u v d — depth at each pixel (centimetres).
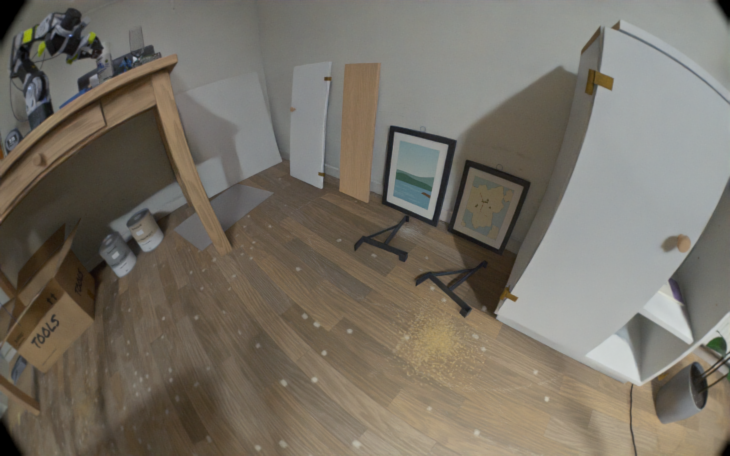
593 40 18.0
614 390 33.8
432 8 52.1
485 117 64.9
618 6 16.2
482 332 58.7
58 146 20.5
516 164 66.2
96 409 24.6
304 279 75.8
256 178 136.3
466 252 83.4
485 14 44.3
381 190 112.9
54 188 42.4
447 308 65.9
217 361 51.5
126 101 35.3
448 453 35.0
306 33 86.8
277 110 135.6
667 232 17.4
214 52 91.3
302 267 79.9
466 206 83.4
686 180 12.1
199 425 36.0
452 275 75.5
